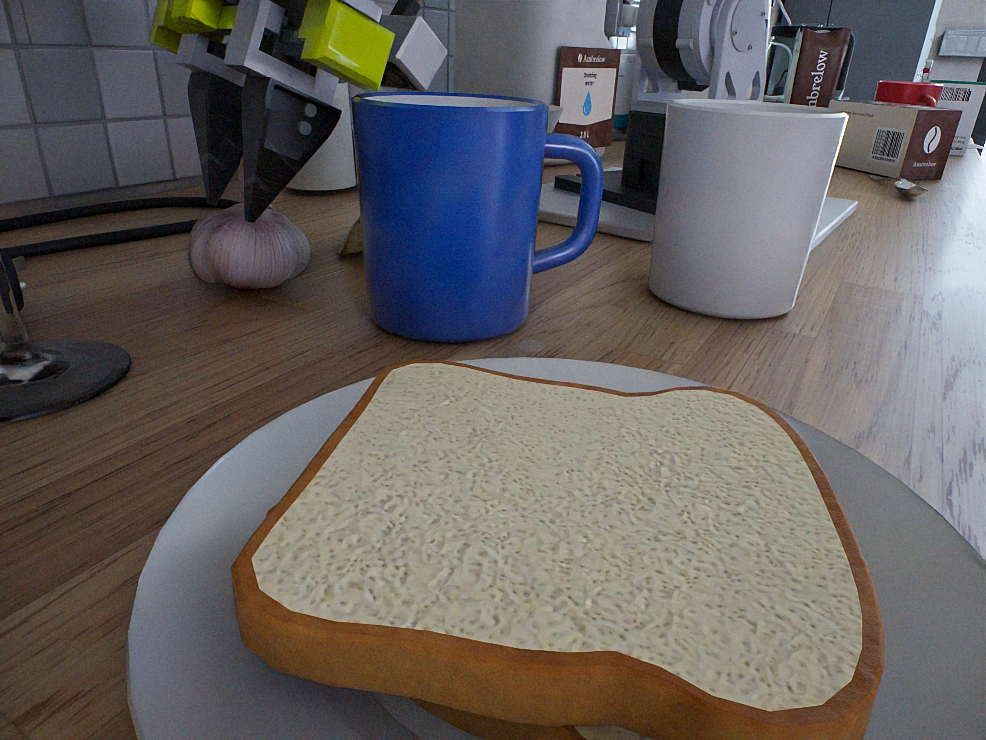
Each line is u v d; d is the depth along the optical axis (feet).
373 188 0.880
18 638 0.464
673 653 0.340
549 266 1.057
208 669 0.394
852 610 0.368
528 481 0.482
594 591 0.384
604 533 0.433
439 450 0.508
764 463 0.506
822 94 3.398
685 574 0.398
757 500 0.467
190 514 0.508
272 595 0.369
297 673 0.369
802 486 0.478
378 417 0.537
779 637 0.350
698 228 1.037
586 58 2.348
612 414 0.576
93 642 0.463
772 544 0.424
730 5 1.482
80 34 1.563
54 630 0.471
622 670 0.333
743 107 1.163
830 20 7.395
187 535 0.489
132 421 0.727
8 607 0.488
